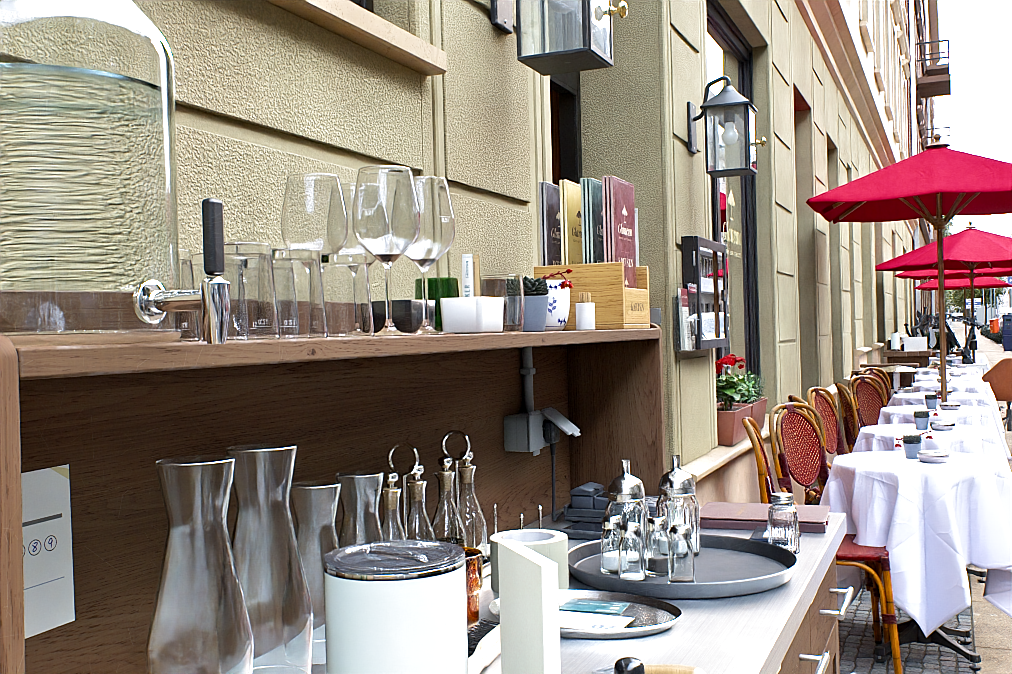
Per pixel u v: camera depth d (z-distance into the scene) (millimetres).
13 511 689
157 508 1110
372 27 1657
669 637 1297
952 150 6861
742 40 5416
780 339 5769
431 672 706
